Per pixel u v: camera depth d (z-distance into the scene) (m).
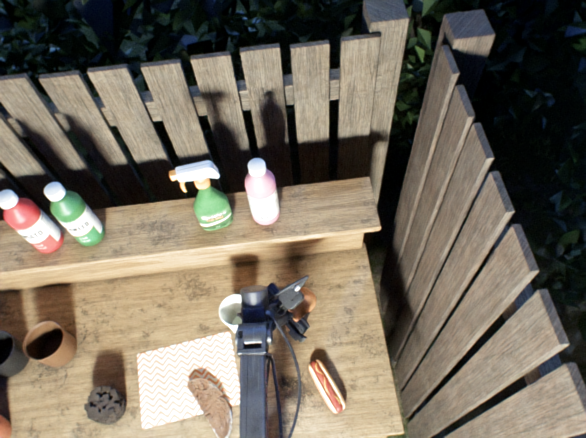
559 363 0.845
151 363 1.397
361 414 1.298
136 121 1.244
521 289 0.854
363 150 1.443
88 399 1.289
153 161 1.386
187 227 1.196
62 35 2.292
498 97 2.127
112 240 1.190
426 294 1.481
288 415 1.307
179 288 1.512
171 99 1.192
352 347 1.389
